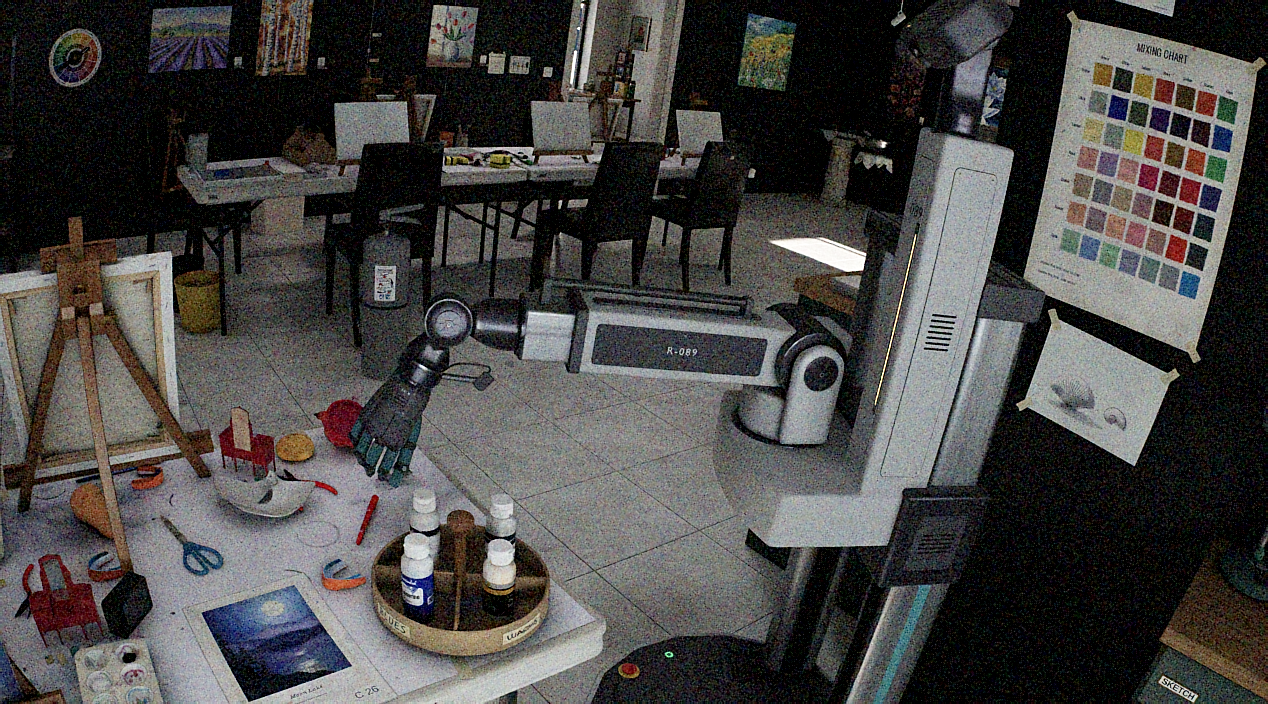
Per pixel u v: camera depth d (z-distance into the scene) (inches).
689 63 302.91
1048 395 64.11
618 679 66.26
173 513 46.01
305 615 40.70
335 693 35.95
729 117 328.04
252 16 190.15
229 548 44.36
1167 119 52.04
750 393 50.04
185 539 43.78
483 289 185.29
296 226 210.56
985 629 71.35
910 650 51.09
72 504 41.14
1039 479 65.69
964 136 38.33
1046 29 58.18
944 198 38.90
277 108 206.90
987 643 71.30
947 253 40.06
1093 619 62.55
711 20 301.37
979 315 41.77
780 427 48.50
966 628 72.99
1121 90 54.48
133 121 178.12
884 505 45.27
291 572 43.80
